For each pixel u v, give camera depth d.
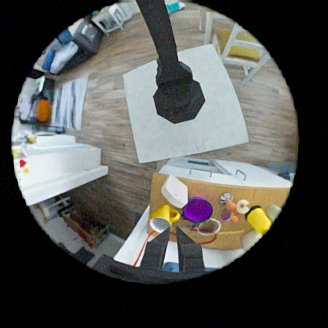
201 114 0.368
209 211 0.353
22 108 1.700
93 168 1.395
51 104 2.282
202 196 0.392
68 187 0.888
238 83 0.947
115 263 0.059
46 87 2.029
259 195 0.309
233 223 0.342
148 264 0.062
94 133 1.618
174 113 0.391
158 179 0.451
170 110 0.386
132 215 1.441
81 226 1.469
